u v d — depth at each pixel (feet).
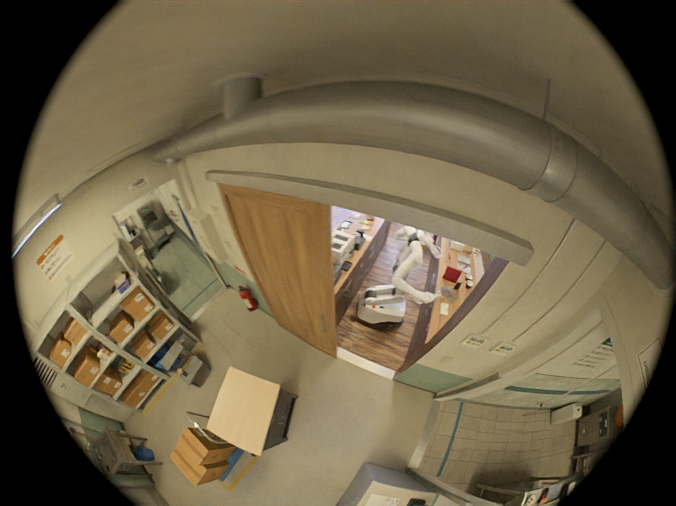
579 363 1.242
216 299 8.328
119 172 2.569
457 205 1.657
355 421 4.516
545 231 1.194
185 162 4.099
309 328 5.642
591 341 0.984
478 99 0.537
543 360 1.627
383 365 6.305
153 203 10.313
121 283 2.915
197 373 4.601
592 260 0.827
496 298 1.949
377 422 4.454
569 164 0.371
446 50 0.544
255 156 2.585
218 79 0.902
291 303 5.022
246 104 1.134
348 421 4.516
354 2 0.274
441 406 4.632
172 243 12.079
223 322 7.321
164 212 11.659
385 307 7.229
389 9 0.300
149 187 3.890
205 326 6.942
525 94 0.609
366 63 1.028
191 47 0.314
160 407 3.021
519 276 1.613
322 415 4.671
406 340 7.159
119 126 0.618
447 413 4.343
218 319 7.399
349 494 1.836
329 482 2.527
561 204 0.532
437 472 2.433
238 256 5.467
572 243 1.001
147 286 4.507
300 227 2.863
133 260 3.819
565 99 0.302
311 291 3.936
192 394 4.185
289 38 0.552
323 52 0.808
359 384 5.695
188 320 6.675
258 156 2.555
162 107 0.921
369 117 0.800
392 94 0.692
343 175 2.112
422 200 1.830
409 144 0.845
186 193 5.385
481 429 3.370
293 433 3.994
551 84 0.290
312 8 0.306
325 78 1.441
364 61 0.984
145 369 3.222
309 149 2.099
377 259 11.370
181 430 2.701
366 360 6.497
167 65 0.341
